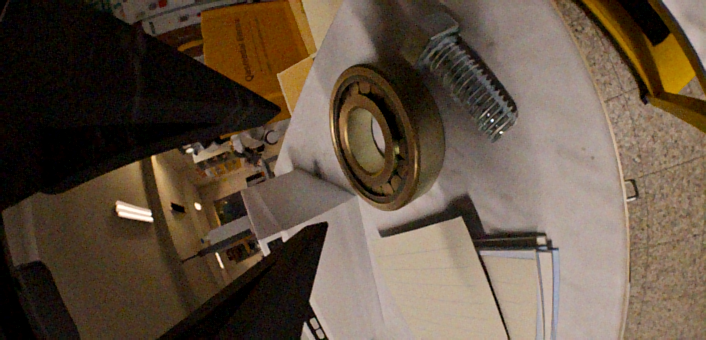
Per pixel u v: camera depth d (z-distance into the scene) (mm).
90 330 517
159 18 1345
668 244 331
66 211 677
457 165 103
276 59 405
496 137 69
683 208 269
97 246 1054
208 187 8044
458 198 109
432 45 68
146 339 1240
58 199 585
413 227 146
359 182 146
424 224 136
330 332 201
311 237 61
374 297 233
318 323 194
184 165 5310
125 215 1810
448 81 73
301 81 349
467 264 97
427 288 129
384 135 106
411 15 92
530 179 75
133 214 2044
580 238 61
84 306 571
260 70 384
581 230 61
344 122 131
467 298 102
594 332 56
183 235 4167
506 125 66
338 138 149
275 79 397
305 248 56
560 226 68
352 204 193
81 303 549
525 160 75
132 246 1798
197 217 5526
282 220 173
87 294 669
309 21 227
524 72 64
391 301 215
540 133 67
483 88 67
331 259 187
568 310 68
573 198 62
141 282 1699
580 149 56
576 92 51
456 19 76
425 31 65
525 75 64
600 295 55
